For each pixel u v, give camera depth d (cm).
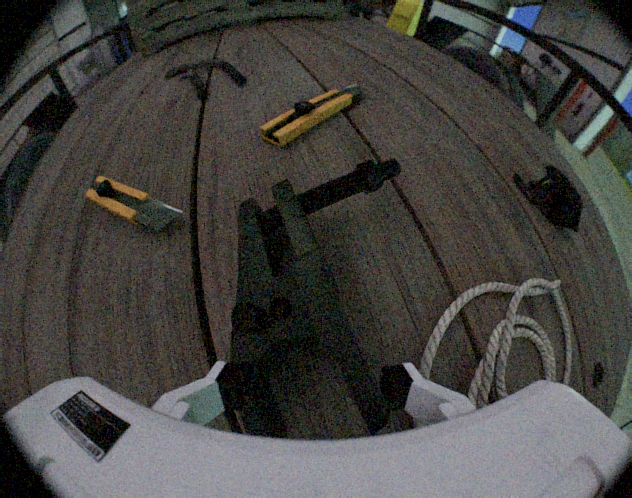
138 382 10.2
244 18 63.2
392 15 87.8
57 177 18.2
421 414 6.8
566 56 16.7
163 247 15.0
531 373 12.7
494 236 18.6
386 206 18.5
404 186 19.9
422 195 19.6
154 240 15.2
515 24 24.6
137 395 9.8
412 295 15.3
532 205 21.8
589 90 133.0
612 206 179.1
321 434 10.8
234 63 33.1
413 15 76.2
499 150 26.3
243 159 19.6
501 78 50.1
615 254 23.3
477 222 19.1
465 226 18.7
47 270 11.7
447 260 16.9
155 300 13.2
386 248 16.7
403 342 13.8
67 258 13.1
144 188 17.4
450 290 16.7
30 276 10.3
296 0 61.2
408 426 11.2
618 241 127.6
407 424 11.3
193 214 17.6
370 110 25.6
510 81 49.8
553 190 23.6
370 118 24.6
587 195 30.5
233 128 21.9
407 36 69.7
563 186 17.5
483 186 21.7
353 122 24.4
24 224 12.8
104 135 22.6
